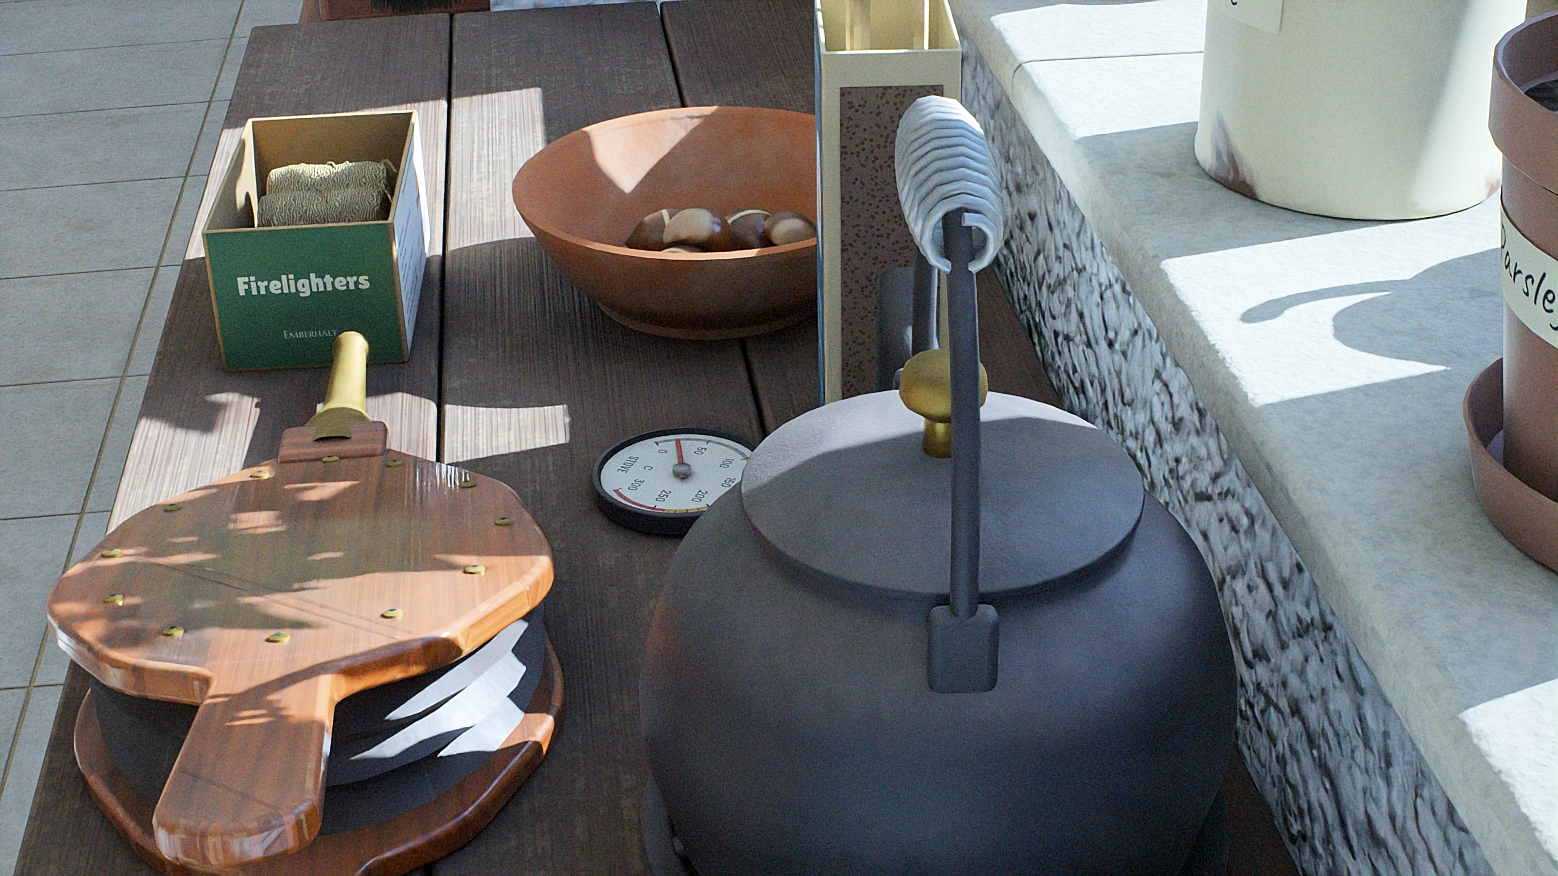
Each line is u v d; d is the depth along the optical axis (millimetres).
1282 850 597
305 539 656
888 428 542
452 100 1142
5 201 3109
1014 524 505
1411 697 467
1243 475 662
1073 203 848
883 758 491
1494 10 651
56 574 2209
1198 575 537
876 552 501
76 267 2894
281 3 3917
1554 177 450
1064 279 871
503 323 901
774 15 1258
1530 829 417
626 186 961
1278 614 636
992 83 980
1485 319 614
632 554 740
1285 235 668
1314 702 606
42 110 3449
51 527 2293
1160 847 518
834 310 749
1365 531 514
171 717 585
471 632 586
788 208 961
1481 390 536
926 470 522
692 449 788
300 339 860
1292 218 680
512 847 604
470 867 597
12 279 2864
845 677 496
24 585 2192
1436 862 526
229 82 3540
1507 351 503
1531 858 413
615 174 959
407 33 1242
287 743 508
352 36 1239
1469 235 667
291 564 634
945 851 494
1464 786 441
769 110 969
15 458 2428
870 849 497
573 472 790
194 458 804
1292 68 663
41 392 2571
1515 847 418
